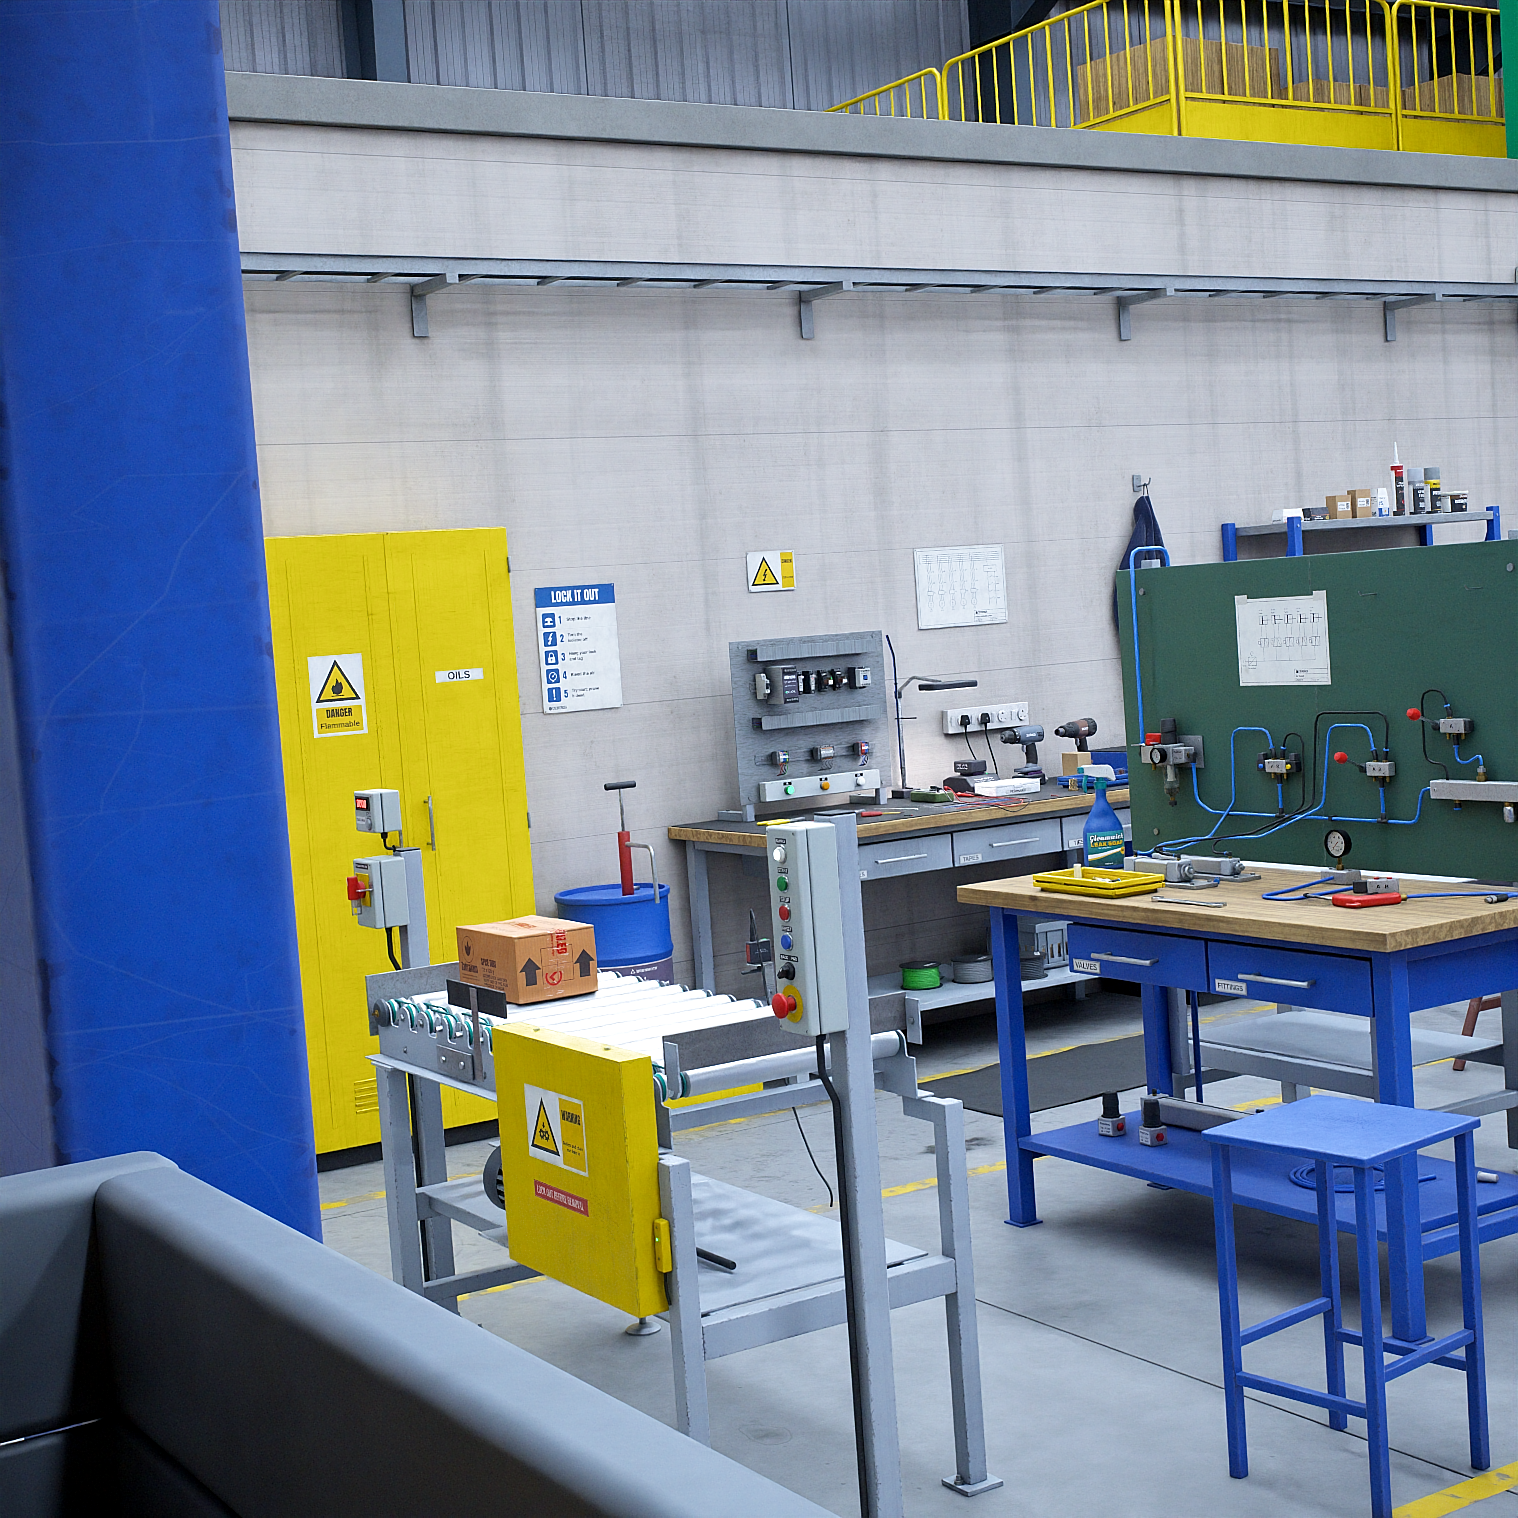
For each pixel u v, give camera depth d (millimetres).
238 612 339
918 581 8331
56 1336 267
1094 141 8702
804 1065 3911
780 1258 4025
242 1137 341
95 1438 269
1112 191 8806
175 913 335
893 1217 5804
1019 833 7788
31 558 323
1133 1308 4937
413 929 5016
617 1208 3704
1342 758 5128
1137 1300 4991
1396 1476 3925
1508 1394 4272
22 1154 344
